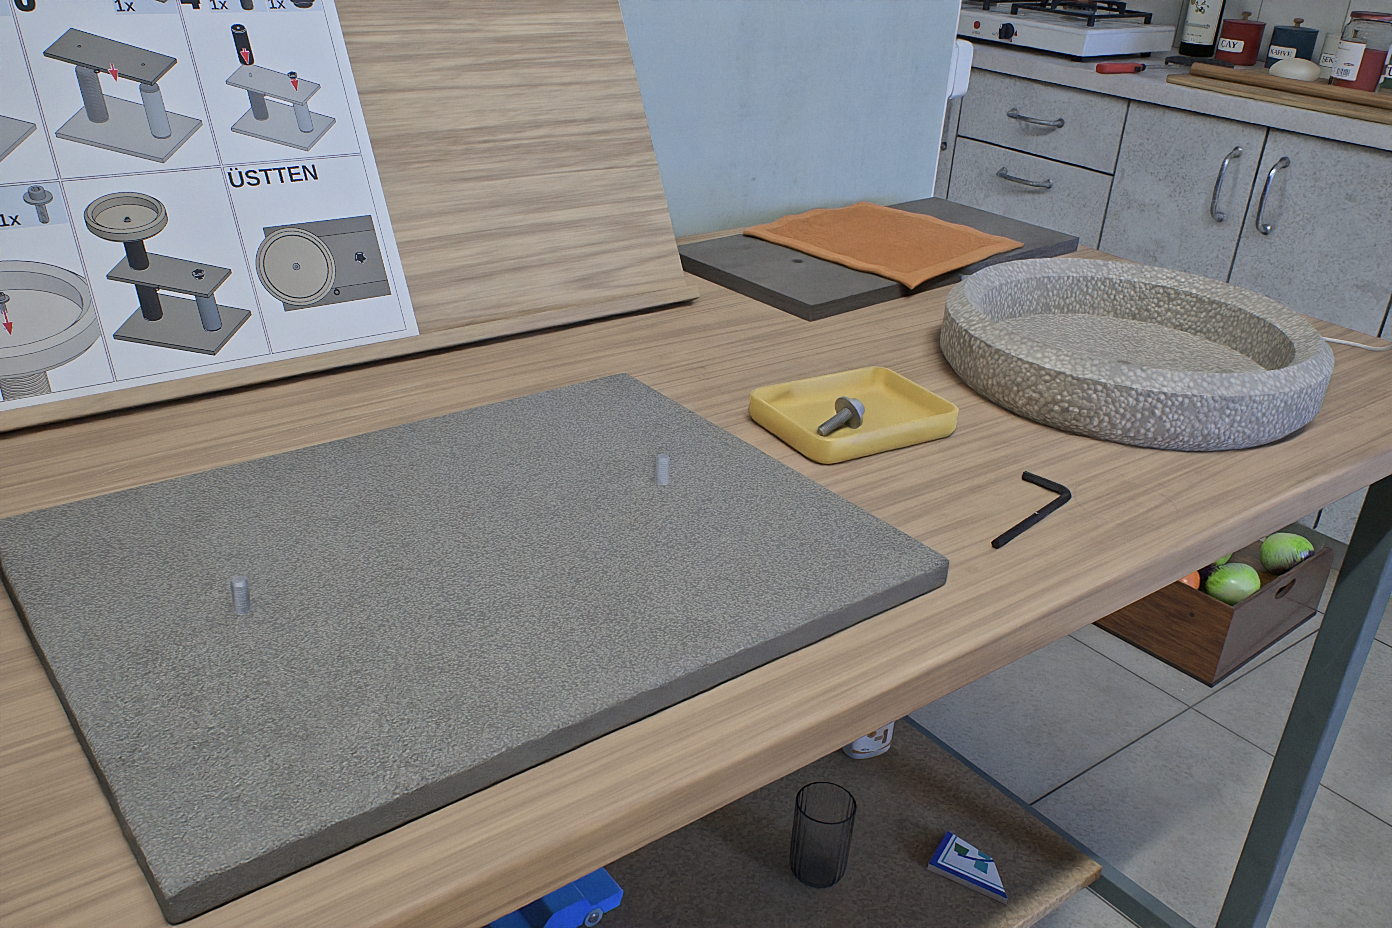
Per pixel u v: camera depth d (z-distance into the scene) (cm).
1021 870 135.5
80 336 76.1
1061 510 72.2
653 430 74.8
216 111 81.8
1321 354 83.9
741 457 72.1
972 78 276.0
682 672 52.8
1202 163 236.5
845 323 100.2
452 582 58.0
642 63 111.0
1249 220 231.6
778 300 102.1
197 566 58.0
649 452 72.0
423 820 46.2
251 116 83.1
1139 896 135.7
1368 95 214.3
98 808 45.8
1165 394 78.3
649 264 100.8
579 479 68.4
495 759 47.4
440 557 60.0
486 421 74.6
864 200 135.9
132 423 75.6
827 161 130.1
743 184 124.1
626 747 50.6
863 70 128.1
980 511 71.5
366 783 45.2
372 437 71.7
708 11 113.2
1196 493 75.3
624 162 100.2
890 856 136.2
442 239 90.5
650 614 56.5
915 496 72.7
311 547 60.1
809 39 121.9
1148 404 78.8
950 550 67.1
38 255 75.1
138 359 77.9
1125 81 243.5
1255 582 203.2
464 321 91.0
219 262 81.2
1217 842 169.7
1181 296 98.9
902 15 128.4
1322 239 221.5
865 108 130.4
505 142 94.1
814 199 131.1
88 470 69.8
